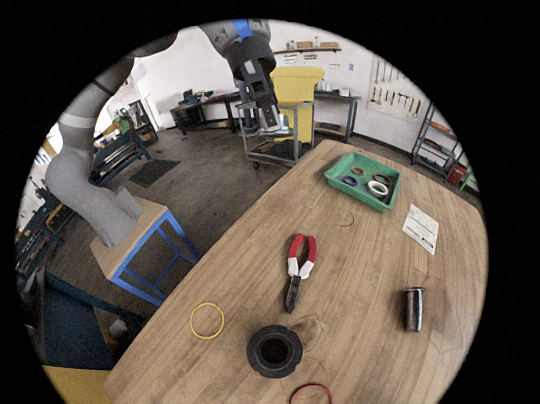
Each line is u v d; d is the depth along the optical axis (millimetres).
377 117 1899
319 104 2416
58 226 2039
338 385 173
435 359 140
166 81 3499
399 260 252
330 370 188
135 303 1255
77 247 2041
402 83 1095
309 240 297
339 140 2417
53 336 312
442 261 223
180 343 242
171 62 2727
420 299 177
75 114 190
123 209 565
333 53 1351
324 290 255
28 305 258
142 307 1225
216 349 231
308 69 1081
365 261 267
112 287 1396
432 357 144
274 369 172
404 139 1837
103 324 1172
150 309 1205
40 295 324
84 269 1663
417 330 160
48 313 354
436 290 199
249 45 113
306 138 1944
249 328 243
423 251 248
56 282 483
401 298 215
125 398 185
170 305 282
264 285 278
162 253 1511
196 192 1976
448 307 174
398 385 144
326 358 199
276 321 243
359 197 343
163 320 268
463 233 238
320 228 322
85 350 424
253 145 2571
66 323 425
